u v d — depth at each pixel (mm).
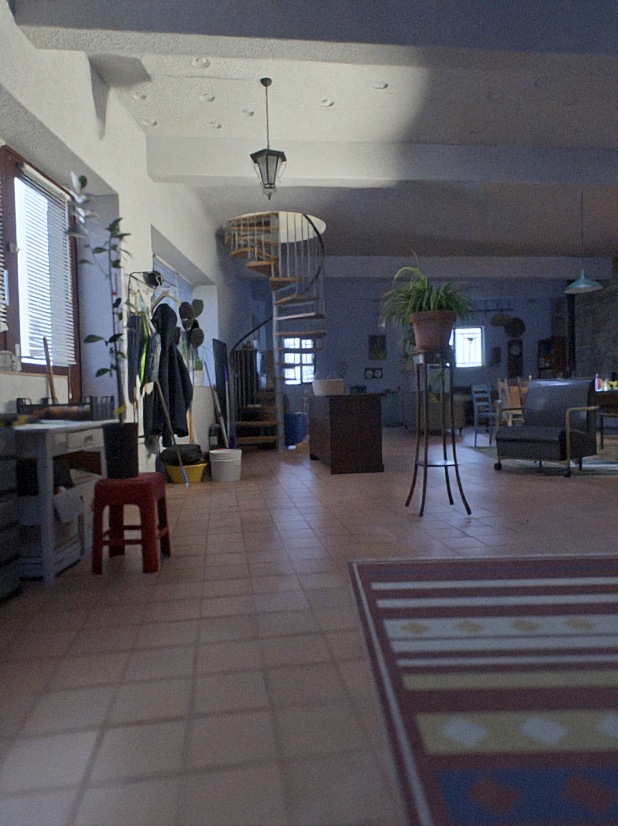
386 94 4377
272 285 7414
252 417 8786
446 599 2030
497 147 5353
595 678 1448
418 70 4064
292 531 3131
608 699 1349
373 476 5153
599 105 4637
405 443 8490
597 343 10682
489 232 8250
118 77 4050
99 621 1921
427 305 3319
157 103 4418
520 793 1042
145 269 4854
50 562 2299
